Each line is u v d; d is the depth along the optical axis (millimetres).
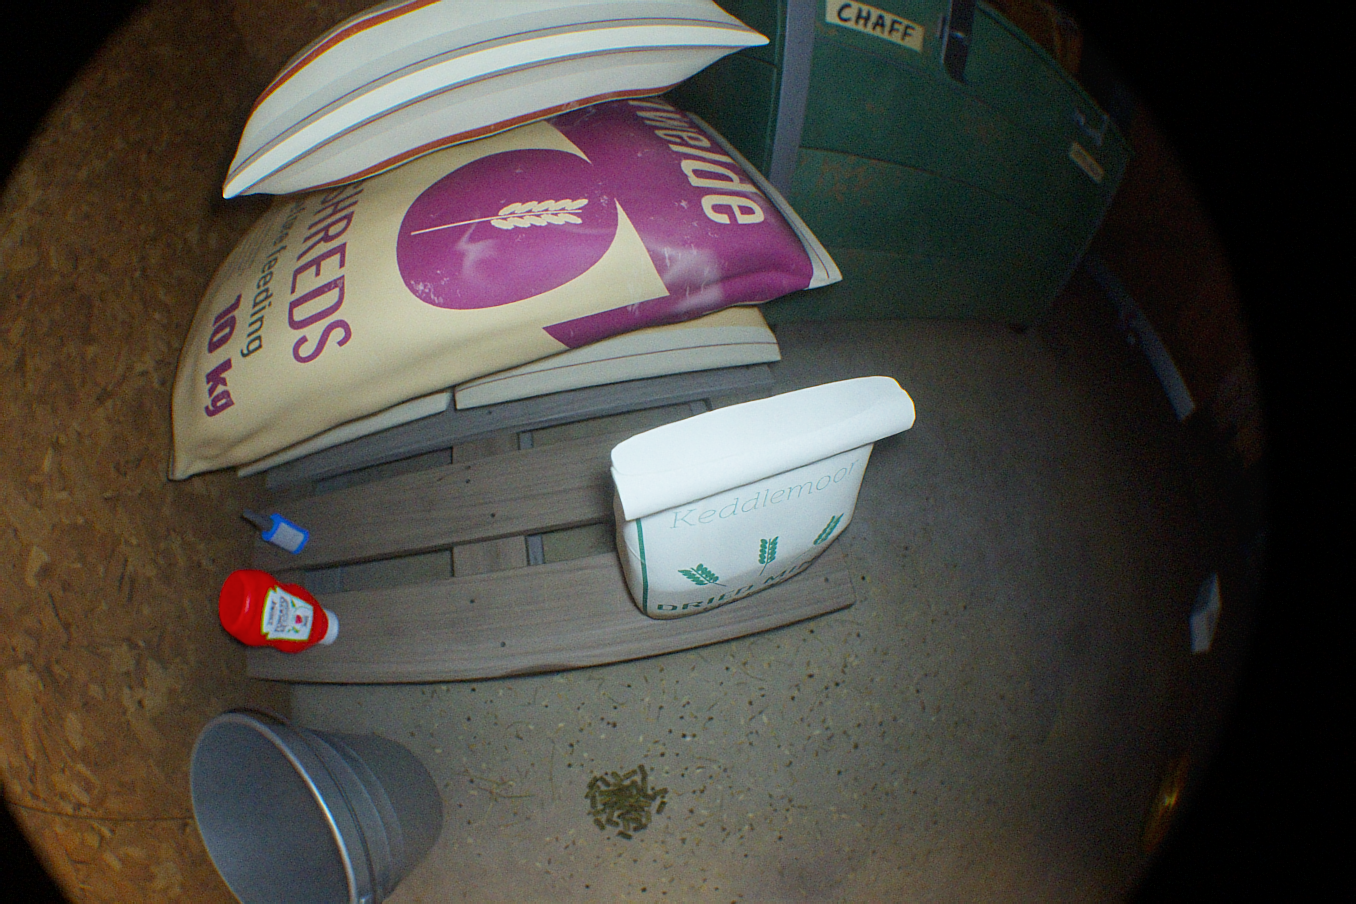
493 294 249
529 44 130
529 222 232
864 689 448
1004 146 256
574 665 385
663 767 442
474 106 178
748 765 430
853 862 339
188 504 375
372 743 410
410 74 123
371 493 489
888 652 462
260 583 304
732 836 390
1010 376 634
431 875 383
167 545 327
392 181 261
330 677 391
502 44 127
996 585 468
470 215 233
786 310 626
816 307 622
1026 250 431
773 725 448
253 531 506
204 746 249
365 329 243
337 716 491
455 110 175
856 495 250
